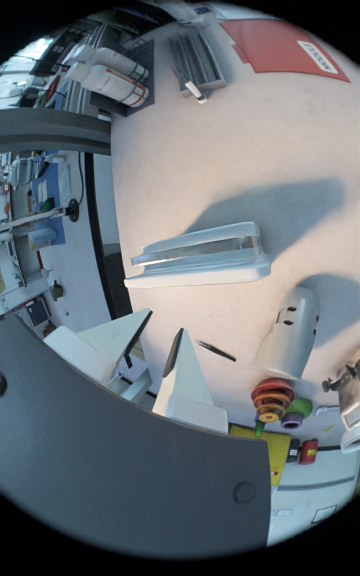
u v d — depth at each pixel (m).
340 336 0.238
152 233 0.382
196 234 0.209
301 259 0.247
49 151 0.496
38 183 0.631
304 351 0.182
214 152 0.250
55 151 0.471
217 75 0.160
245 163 0.234
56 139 0.267
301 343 0.186
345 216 0.177
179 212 0.331
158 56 0.165
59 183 0.517
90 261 0.555
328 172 0.166
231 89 0.172
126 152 0.332
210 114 0.218
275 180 0.222
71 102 0.240
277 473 0.888
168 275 0.199
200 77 0.172
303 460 1.002
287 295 0.243
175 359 0.073
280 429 1.470
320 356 0.274
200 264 0.212
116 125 0.311
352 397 0.159
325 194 0.185
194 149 0.264
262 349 0.283
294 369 0.176
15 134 0.143
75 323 0.893
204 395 0.056
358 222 0.165
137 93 0.214
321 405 0.298
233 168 0.248
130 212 0.391
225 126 0.218
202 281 0.177
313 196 0.198
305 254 0.240
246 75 0.140
